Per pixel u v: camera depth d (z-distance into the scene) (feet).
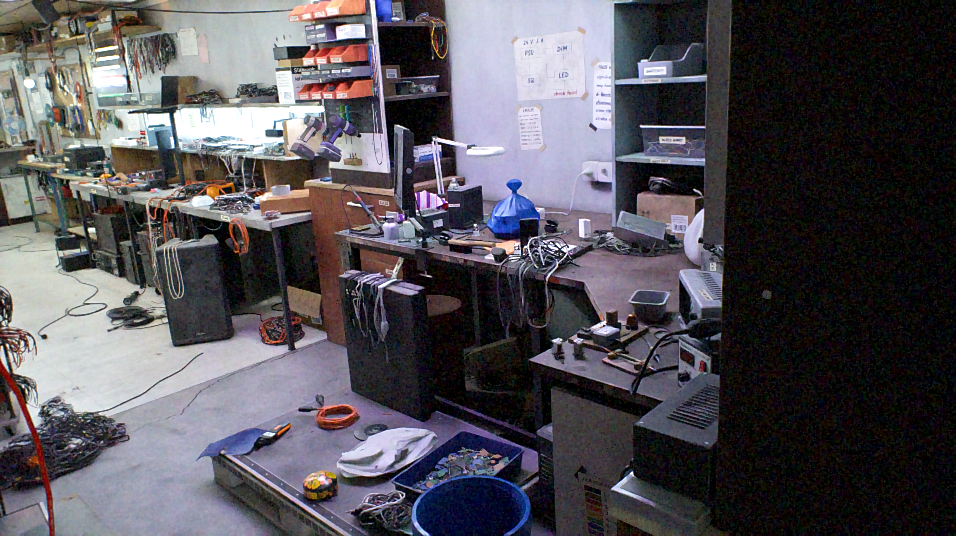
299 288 16.109
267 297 17.823
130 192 18.425
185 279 14.540
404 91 12.410
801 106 2.229
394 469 8.530
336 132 11.787
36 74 28.782
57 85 27.174
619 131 9.462
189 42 19.229
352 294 10.273
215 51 18.393
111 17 20.342
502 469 8.067
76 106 25.875
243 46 17.395
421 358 9.625
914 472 2.250
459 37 12.422
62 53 26.085
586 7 10.536
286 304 13.999
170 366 13.813
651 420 3.017
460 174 13.197
